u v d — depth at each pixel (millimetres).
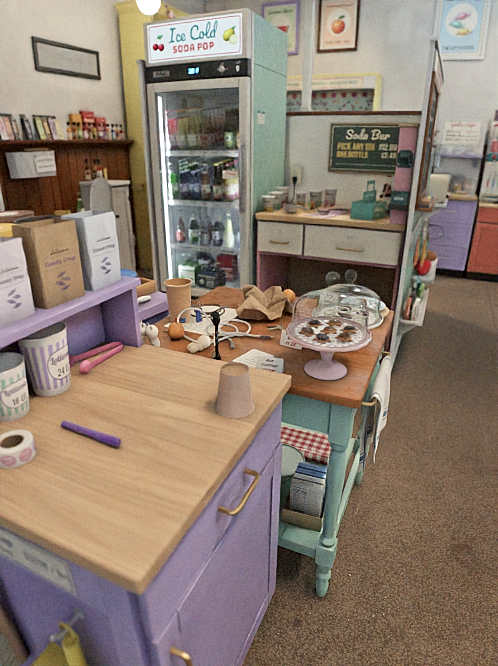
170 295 1341
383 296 3149
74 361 1042
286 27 4896
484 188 4501
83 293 950
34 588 696
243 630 1053
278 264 3182
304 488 1307
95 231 954
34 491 658
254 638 1207
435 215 4474
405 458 1936
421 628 1226
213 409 875
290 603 1307
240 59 2334
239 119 2457
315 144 2994
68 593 637
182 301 1349
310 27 2744
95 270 976
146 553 560
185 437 790
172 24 2404
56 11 3341
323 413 1065
